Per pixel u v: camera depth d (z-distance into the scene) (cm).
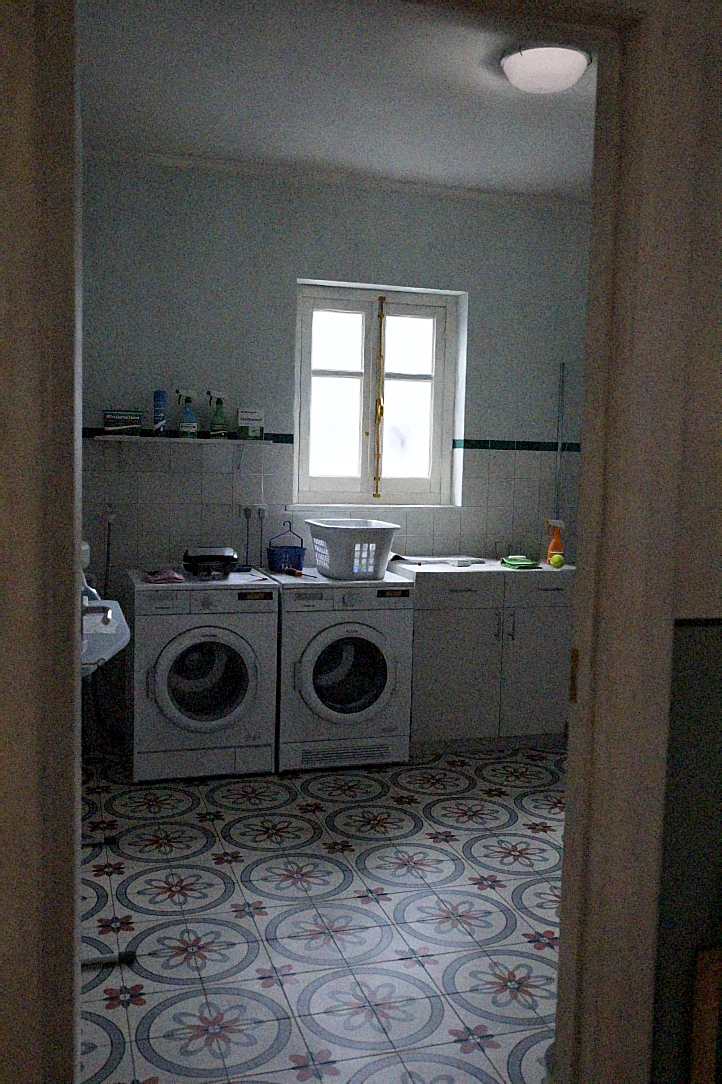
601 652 153.9
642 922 154.9
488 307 506.6
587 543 155.6
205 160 454.5
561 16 143.2
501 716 467.7
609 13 141.8
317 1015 246.3
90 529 457.8
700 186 148.6
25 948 127.7
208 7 299.0
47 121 124.9
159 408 449.3
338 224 479.7
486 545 518.0
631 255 146.0
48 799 132.3
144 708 407.4
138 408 459.4
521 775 437.3
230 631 416.0
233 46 327.3
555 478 526.0
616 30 146.9
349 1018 245.4
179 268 459.3
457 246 498.7
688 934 159.9
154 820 373.2
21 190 119.7
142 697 406.7
